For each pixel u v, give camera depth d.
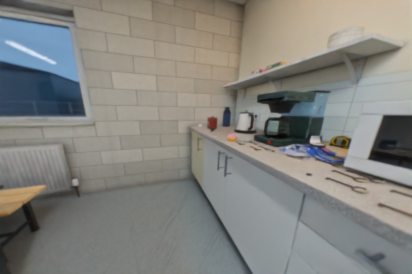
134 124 1.471
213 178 1.078
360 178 0.376
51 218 1.139
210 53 1.525
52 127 1.265
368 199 0.291
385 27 0.613
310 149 0.588
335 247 0.339
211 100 1.665
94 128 1.368
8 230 1.022
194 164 1.630
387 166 0.357
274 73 0.990
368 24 0.660
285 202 0.465
